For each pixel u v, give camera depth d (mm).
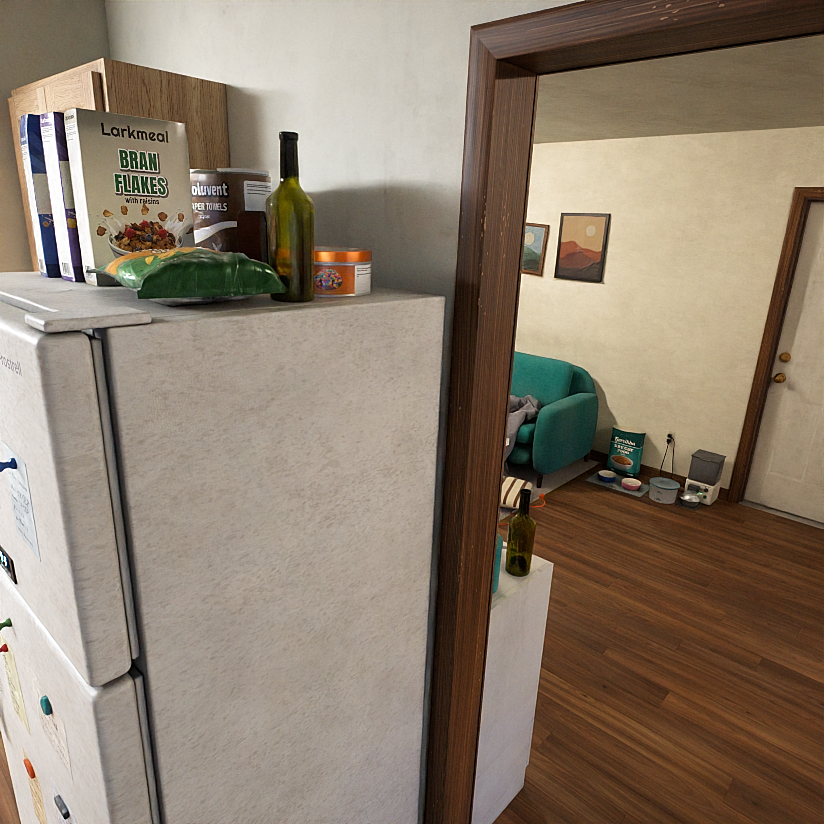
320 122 1335
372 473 1102
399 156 1202
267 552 959
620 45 911
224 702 965
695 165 3990
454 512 1278
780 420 4024
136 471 764
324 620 1099
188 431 805
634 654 2686
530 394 4760
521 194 1154
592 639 2774
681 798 2011
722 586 3233
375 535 1150
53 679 928
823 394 3827
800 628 2912
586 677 2537
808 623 2951
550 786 2035
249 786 1054
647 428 4577
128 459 753
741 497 4256
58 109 1494
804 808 1993
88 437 710
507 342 1239
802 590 3226
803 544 3711
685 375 4308
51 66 1814
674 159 4070
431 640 1435
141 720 871
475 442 1238
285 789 1129
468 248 1115
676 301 4247
